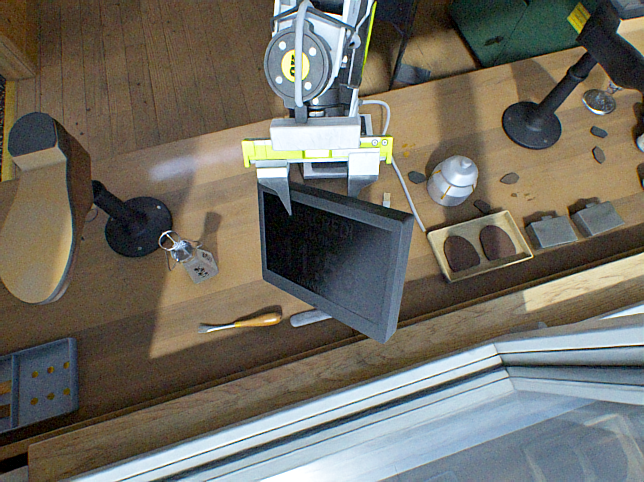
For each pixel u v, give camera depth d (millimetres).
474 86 918
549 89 915
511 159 834
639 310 581
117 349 670
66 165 485
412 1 1580
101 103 2026
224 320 691
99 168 819
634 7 582
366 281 421
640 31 590
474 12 1997
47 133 484
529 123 838
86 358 663
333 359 597
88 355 665
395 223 365
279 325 688
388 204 776
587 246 752
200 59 2157
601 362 331
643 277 653
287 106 319
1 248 429
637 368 289
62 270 423
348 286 444
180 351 669
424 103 896
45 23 2268
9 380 642
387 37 2235
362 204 406
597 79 929
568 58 956
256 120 1986
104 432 555
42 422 623
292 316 689
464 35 2165
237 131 860
